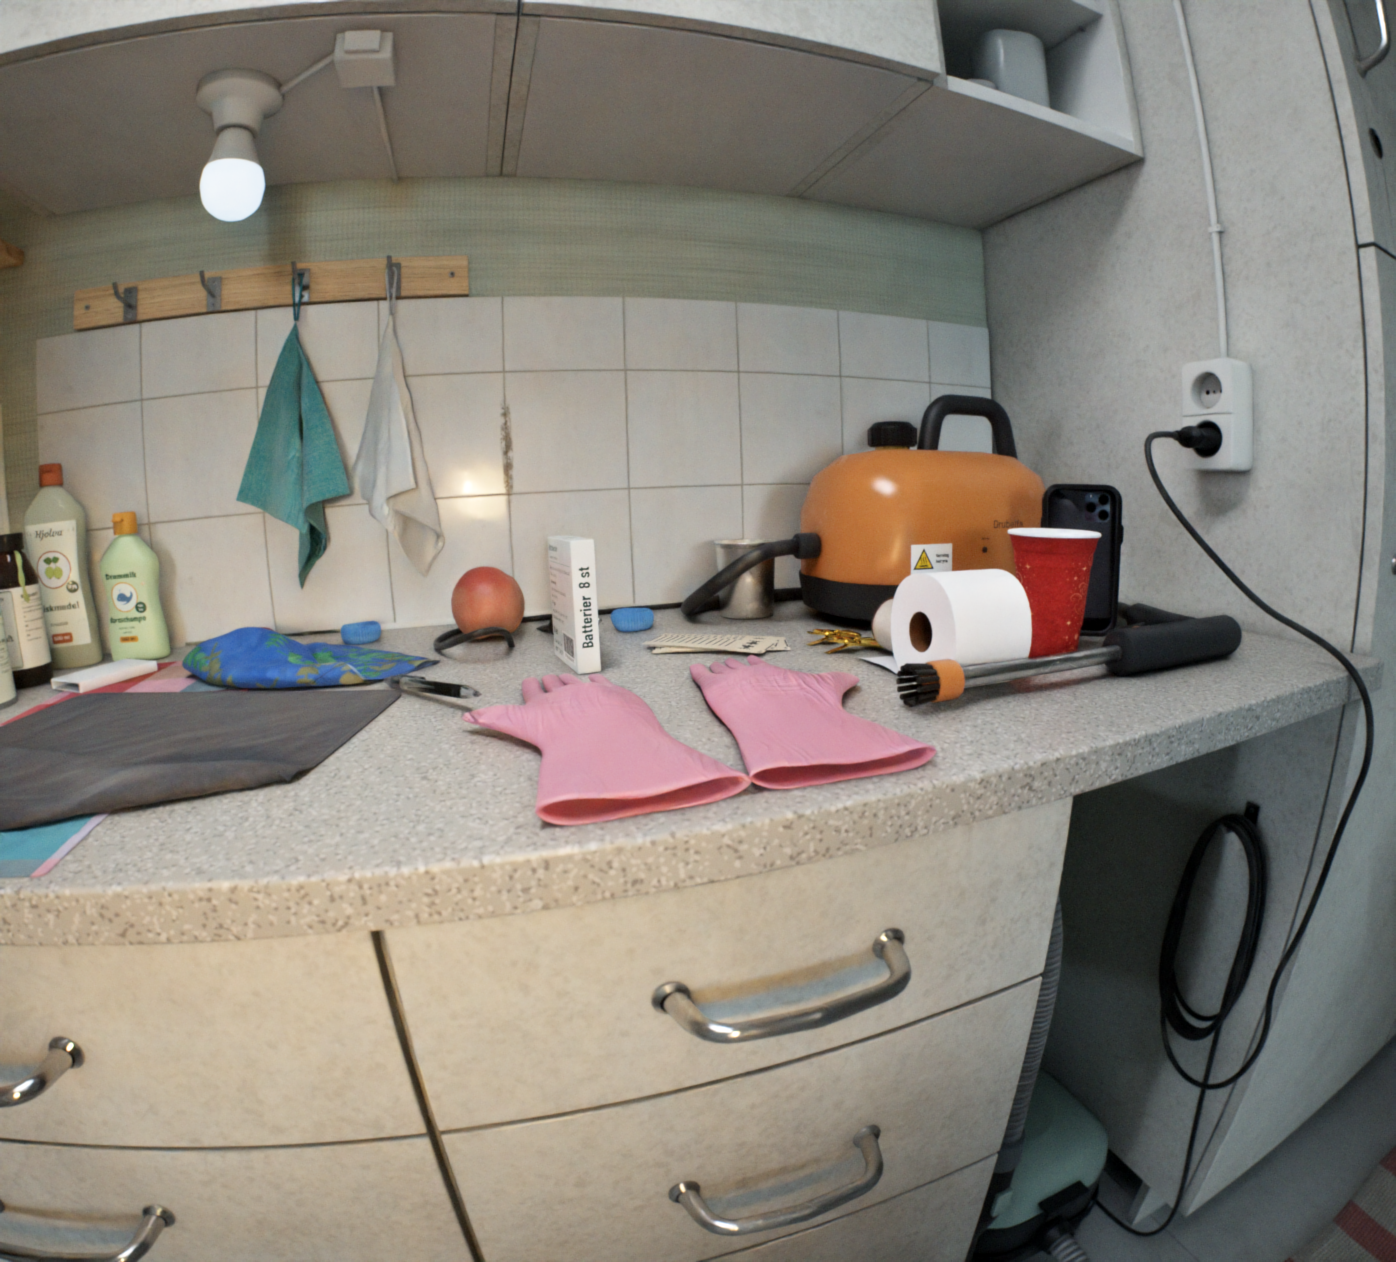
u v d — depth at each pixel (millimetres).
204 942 248
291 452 702
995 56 772
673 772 340
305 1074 288
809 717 416
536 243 806
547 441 845
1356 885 601
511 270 803
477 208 776
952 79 583
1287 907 595
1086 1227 762
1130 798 822
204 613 751
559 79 569
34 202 562
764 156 759
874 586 696
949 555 693
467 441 816
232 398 722
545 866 287
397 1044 301
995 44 743
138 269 662
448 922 280
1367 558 511
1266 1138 692
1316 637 492
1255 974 625
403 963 295
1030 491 723
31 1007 240
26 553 672
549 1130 334
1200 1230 700
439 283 767
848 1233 427
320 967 284
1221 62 535
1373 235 445
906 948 381
